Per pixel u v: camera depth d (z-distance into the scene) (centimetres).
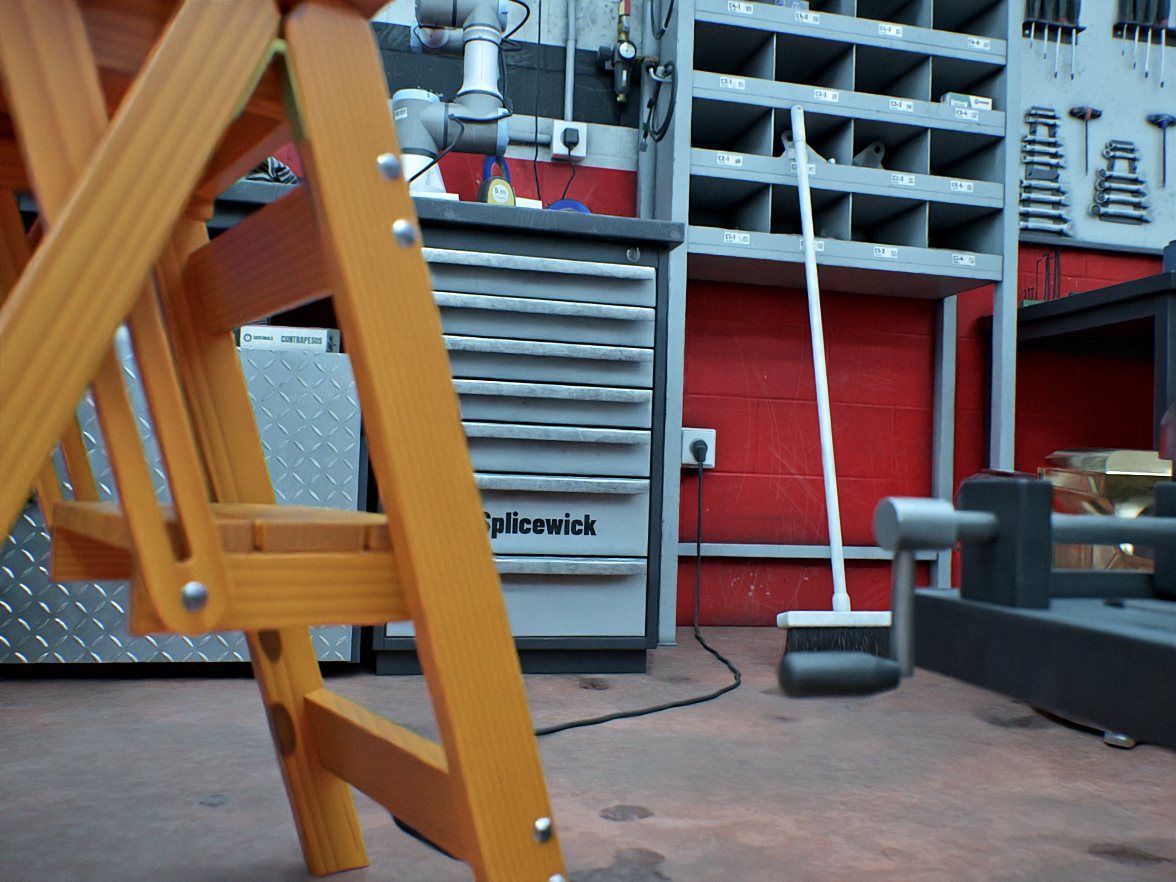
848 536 280.1
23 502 46.5
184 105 50.6
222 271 80.9
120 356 174.3
